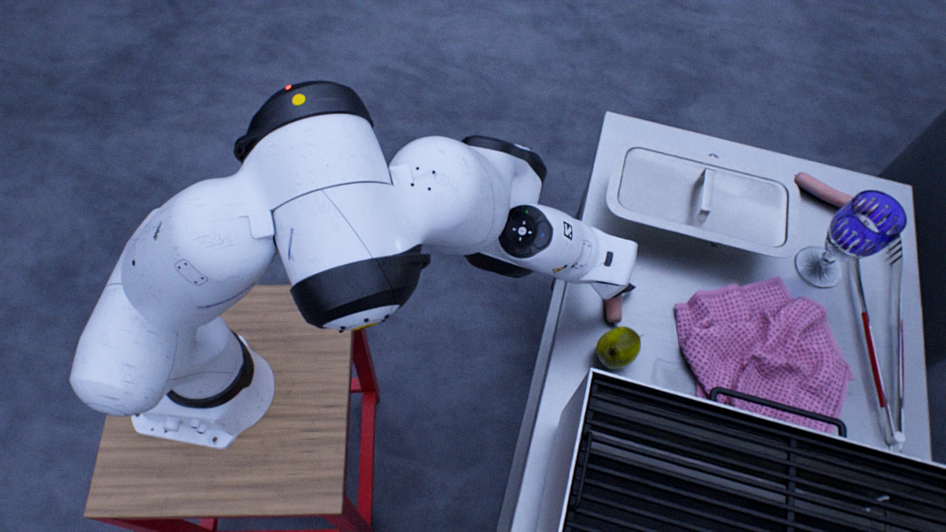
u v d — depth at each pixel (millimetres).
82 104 2161
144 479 976
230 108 2175
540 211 810
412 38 2364
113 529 1538
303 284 518
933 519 708
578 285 1088
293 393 1049
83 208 1965
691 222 1085
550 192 2050
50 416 1660
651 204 1099
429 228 576
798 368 1006
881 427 989
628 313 1066
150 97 2185
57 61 2250
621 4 2487
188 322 619
